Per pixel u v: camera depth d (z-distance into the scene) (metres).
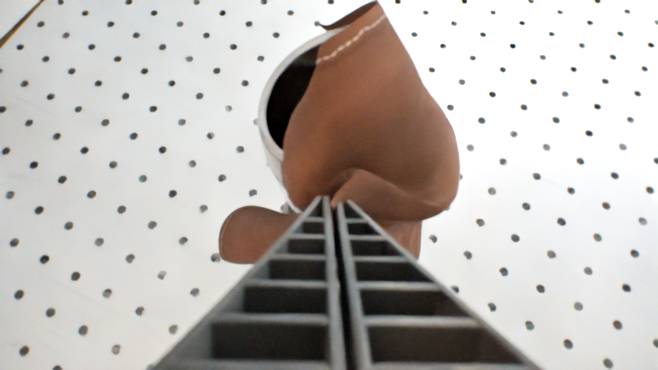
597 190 0.324
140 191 0.320
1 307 0.291
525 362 0.070
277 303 0.093
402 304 0.093
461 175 0.328
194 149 0.332
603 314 0.293
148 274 0.299
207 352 0.079
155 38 0.368
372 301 0.093
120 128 0.338
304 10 0.379
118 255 0.303
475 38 0.371
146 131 0.337
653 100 0.351
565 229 0.313
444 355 0.082
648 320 0.292
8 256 0.302
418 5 0.382
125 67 0.357
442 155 0.177
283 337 0.080
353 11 0.170
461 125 0.342
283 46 0.366
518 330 0.289
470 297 0.296
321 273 0.105
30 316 0.289
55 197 0.318
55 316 0.289
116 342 0.284
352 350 0.078
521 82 0.356
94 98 0.347
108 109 0.343
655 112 0.347
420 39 0.370
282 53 0.364
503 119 0.344
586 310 0.294
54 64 0.358
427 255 0.305
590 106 0.349
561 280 0.300
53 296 0.293
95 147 0.332
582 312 0.293
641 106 0.349
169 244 0.306
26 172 0.324
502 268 0.306
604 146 0.336
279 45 0.366
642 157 0.333
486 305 0.294
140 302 0.293
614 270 0.303
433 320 0.081
